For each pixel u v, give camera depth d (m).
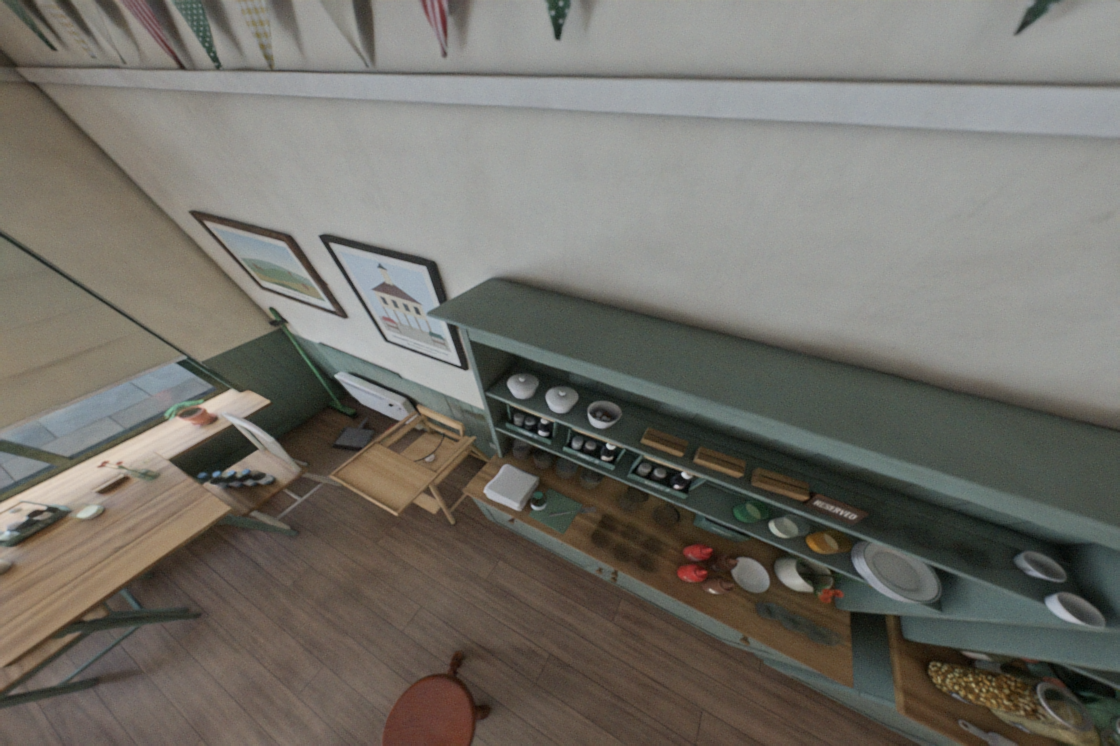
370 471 1.584
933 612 0.841
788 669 1.385
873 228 0.438
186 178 1.152
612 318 0.697
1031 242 0.385
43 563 1.277
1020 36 0.291
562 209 0.615
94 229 1.347
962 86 0.315
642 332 0.660
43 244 1.265
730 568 1.103
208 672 1.525
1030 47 0.293
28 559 1.286
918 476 0.504
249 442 2.360
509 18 0.435
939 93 0.323
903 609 0.912
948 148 0.358
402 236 0.880
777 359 0.602
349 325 1.567
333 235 1.024
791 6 0.331
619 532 1.290
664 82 0.405
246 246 1.353
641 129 0.465
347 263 1.099
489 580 1.835
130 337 1.576
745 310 0.611
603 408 0.939
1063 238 0.372
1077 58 0.288
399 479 1.556
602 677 1.542
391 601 1.750
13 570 1.257
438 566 1.882
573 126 0.500
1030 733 0.904
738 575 1.179
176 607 1.662
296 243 1.168
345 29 0.518
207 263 1.692
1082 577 0.641
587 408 0.967
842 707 1.485
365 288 1.181
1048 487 0.414
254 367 2.137
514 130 0.542
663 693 1.506
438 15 0.440
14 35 0.944
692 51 0.385
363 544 1.963
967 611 0.778
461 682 1.245
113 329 1.518
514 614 1.719
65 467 1.691
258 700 1.460
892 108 0.343
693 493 1.049
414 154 0.663
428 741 1.128
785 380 0.559
